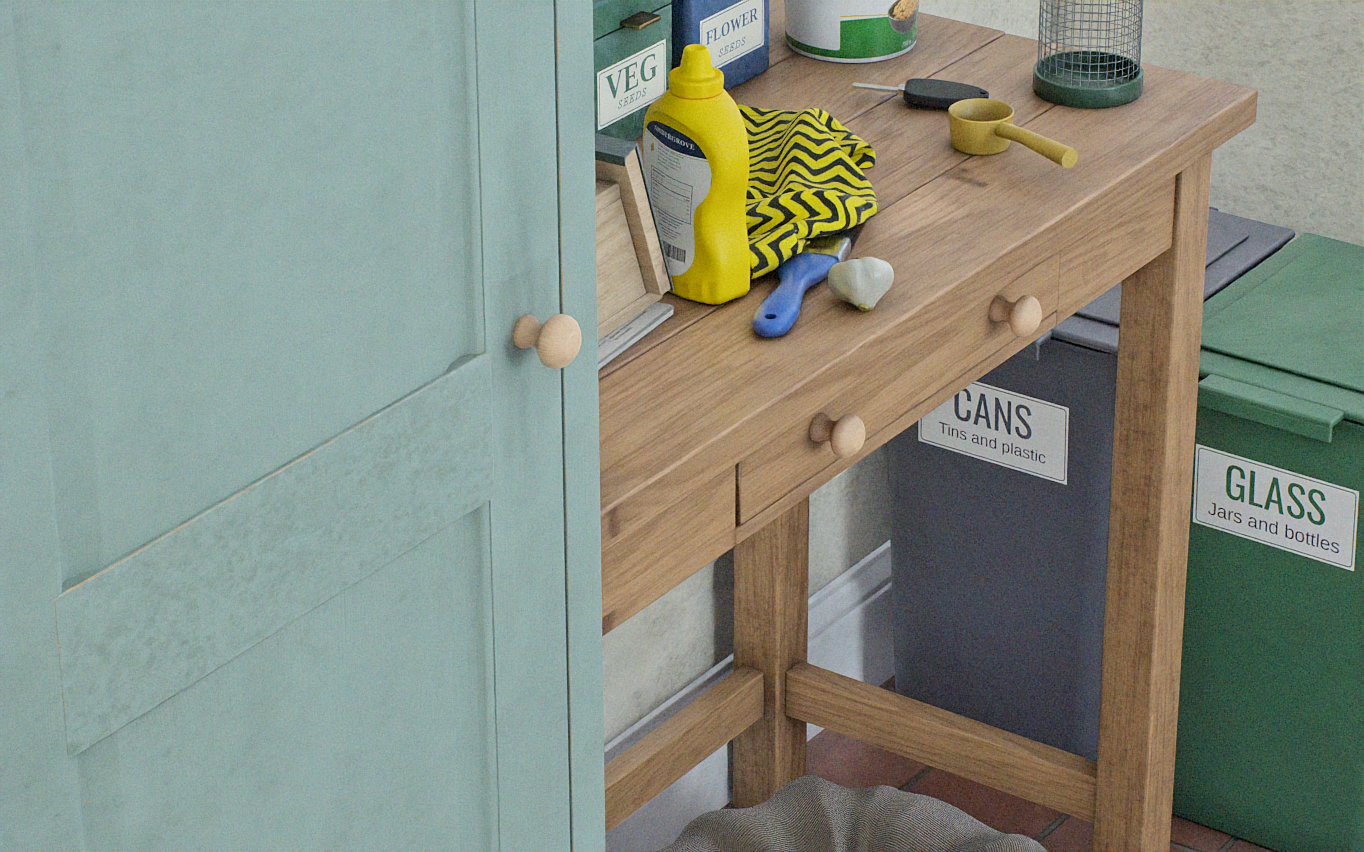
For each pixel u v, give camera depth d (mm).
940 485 3749
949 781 3805
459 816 2339
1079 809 3512
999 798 3775
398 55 2095
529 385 2279
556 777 2416
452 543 2260
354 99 2072
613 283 2721
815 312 2782
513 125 2197
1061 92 3151
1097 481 3631
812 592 3849
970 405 3685
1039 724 3796
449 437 2222
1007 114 3077
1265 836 3678
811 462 2782
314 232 2072
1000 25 3880
